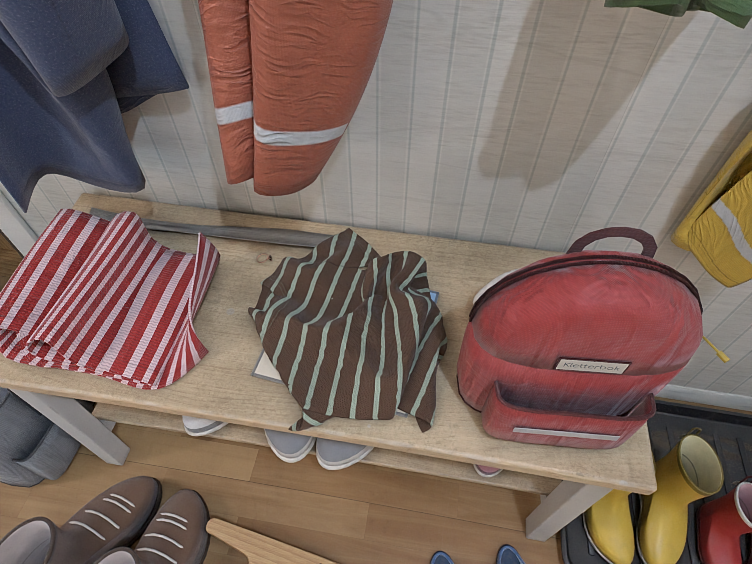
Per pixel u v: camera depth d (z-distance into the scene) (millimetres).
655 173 714
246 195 886
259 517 1030
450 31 606
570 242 845
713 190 674
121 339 712
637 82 618
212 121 771
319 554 991
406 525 1020
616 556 946
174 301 758
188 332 701
